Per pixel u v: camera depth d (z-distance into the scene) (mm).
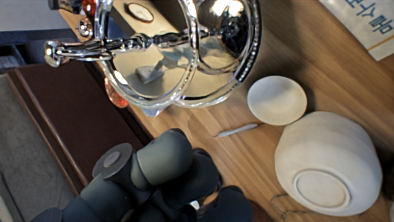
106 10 348
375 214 361
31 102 941
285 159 310
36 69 1020
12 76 975
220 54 373
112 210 63
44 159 870
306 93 376
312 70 360
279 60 388
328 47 338
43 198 785
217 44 371
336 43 330
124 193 67
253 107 424
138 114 705
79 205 61
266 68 407
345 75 334
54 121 899
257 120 448
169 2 267
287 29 367
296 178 291
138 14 307
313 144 288
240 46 347
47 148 891
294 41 365
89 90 1099
